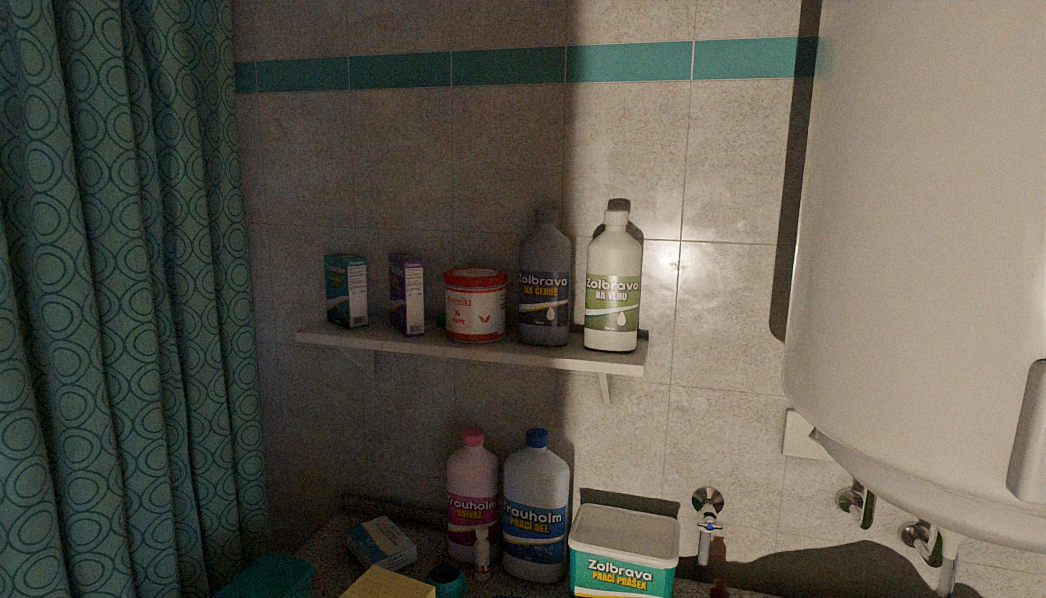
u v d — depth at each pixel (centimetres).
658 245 96.5
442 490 117.8
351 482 123.7
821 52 64.0
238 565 104.4
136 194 80.3
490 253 104.9
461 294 94.0
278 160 112.9
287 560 94.5
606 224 89.7
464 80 99.7
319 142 109.7
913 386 53.4
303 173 112.0
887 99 53.3
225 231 97.5
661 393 101.4
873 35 54.4
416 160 105.2
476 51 98.2
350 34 103.8
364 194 109.3
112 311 79.8
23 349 67.1
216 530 100.6
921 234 51.5
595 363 87.7
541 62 95.7
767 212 90.9
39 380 75.2
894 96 52.6
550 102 96.7
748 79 87.8
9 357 64.6
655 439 103.4
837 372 60.4
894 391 54.8
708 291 95.8
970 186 48.2
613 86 93.5
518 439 110.8
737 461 100.1
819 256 62.9
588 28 92.7
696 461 102.1
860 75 56.1
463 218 104.9
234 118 96.7
